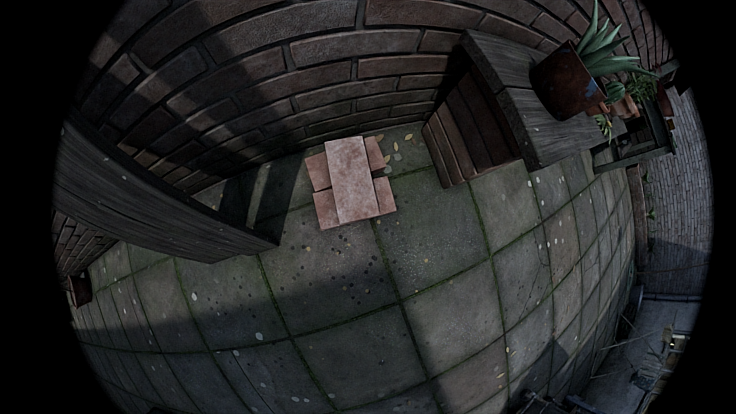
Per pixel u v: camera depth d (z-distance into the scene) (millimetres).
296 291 589
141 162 236
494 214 755
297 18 188
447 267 692
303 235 614
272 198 605
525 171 822
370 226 657
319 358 572
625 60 98
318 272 610
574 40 267
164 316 442
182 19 81
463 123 486
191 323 479
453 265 697
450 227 709
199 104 240
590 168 1021
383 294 641
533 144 256
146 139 202
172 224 212
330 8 190
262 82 287
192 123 267
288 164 626
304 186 629
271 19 169
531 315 756
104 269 325
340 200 531
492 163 445
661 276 830
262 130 438
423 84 477
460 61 400
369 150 621
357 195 541
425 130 684
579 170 964
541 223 815
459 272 700
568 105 234
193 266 515
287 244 601
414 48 336
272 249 589
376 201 549
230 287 541
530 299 760
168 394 335
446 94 561
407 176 698
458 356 664
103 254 336
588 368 907
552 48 328
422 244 683
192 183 466
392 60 352
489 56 263
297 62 275
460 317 682
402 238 672
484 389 672
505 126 360
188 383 407
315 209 630
